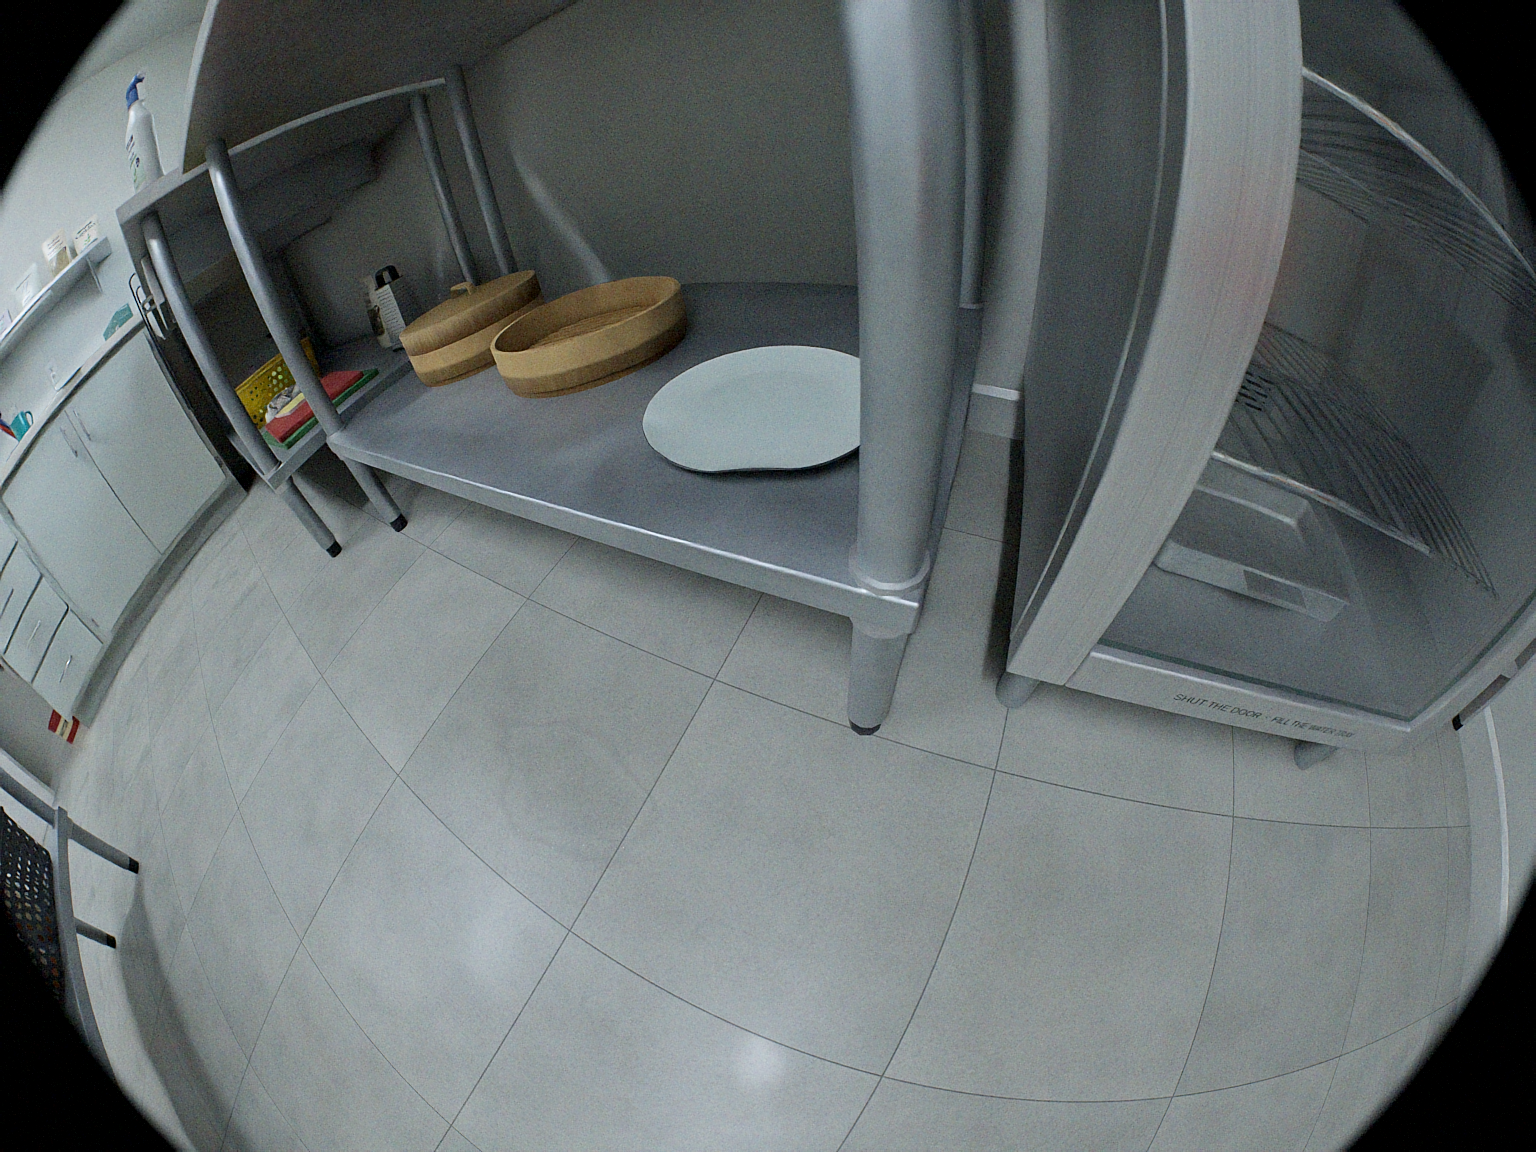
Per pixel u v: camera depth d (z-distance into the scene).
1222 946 0.195
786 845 0.374
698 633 0.546
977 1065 0.203
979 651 0.482
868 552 0.249
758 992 0.282
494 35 0.413
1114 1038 0.179
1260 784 0.288
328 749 0.456
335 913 0.298
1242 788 0.295
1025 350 0.626
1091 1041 0.186
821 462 0.320
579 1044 0.244
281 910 0.278
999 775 0.387
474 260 0.928
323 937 0.272
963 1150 0.141
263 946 0.231
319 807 0.394
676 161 0.615
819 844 0.372
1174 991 0.187
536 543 0.690
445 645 0.570
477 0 0.273
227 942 0.207
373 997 0.236
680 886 0.355
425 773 0.439
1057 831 0.336
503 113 0.600
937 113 0.097
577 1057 0.234
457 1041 0.225
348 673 0.547
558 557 0.662
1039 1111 0.151
